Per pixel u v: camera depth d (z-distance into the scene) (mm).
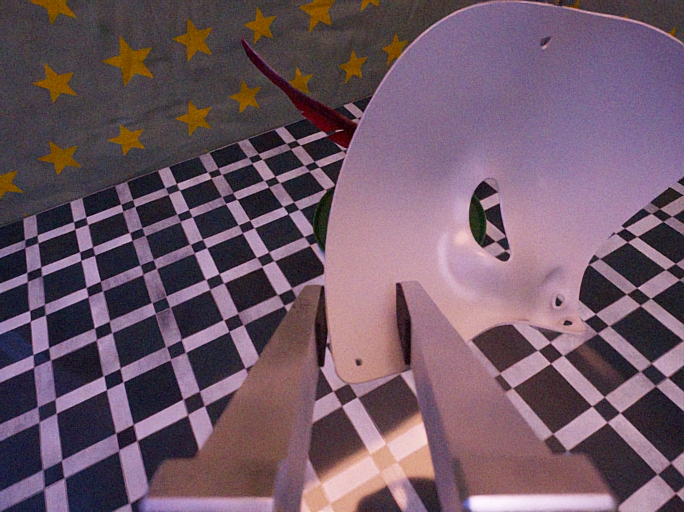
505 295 190
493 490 70
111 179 704
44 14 519
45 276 592
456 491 73
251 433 92
